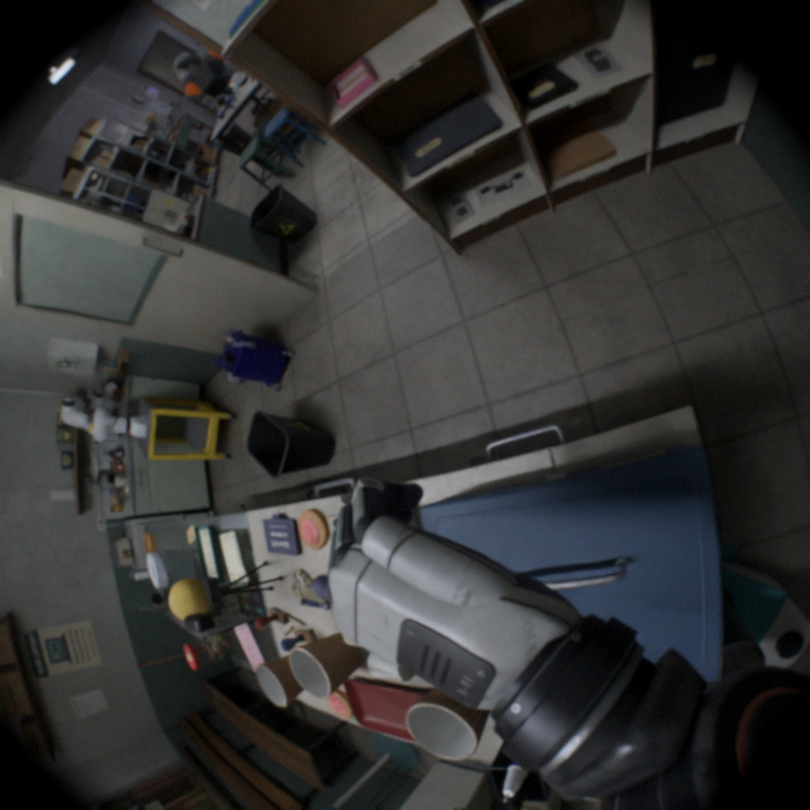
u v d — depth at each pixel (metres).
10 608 1.246
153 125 3.130
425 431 1.510
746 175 0.657
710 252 0.805
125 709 1.633
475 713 0.293
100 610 1.865
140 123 2.930
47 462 1.856
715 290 0.809
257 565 0.695
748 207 0.680
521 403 1.262
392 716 0.454
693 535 0.202
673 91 0.578
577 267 1.128
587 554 0.256
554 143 0.991
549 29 0.559
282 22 0.492
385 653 0.121
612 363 1.057
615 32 0.475
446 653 0.098
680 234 0.869
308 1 0.447
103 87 2.316
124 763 1.249
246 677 2.542
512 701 0.076
